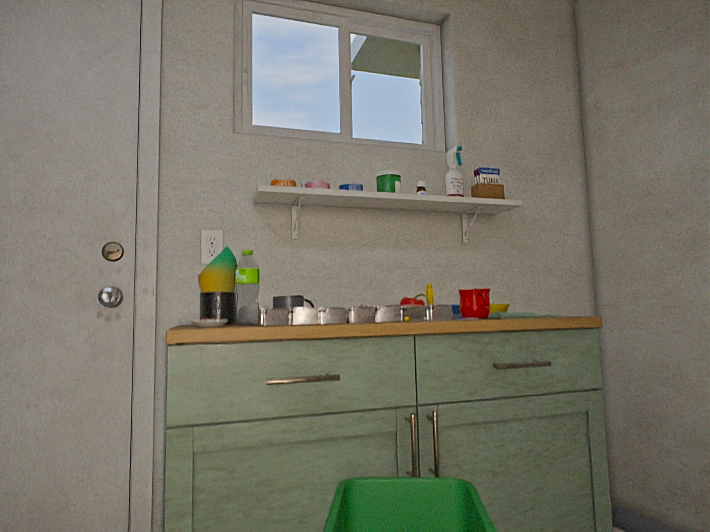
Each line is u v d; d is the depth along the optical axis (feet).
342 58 6.078
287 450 3.554
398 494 3.478
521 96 6.473
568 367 4.369
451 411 3.967
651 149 5.708
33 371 4.431
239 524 3.400
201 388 3.391
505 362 4.172
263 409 3.506
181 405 3.339
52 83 4.728
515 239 6.207
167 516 3.242
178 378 3.351
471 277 5.949
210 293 4.250
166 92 5.049
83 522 4.430
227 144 5.190
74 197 4.685
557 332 4.371
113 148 4.839
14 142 4.575
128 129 4.901
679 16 5.384
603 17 6.417
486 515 2.849
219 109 5.202
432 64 6.537
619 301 6.130
